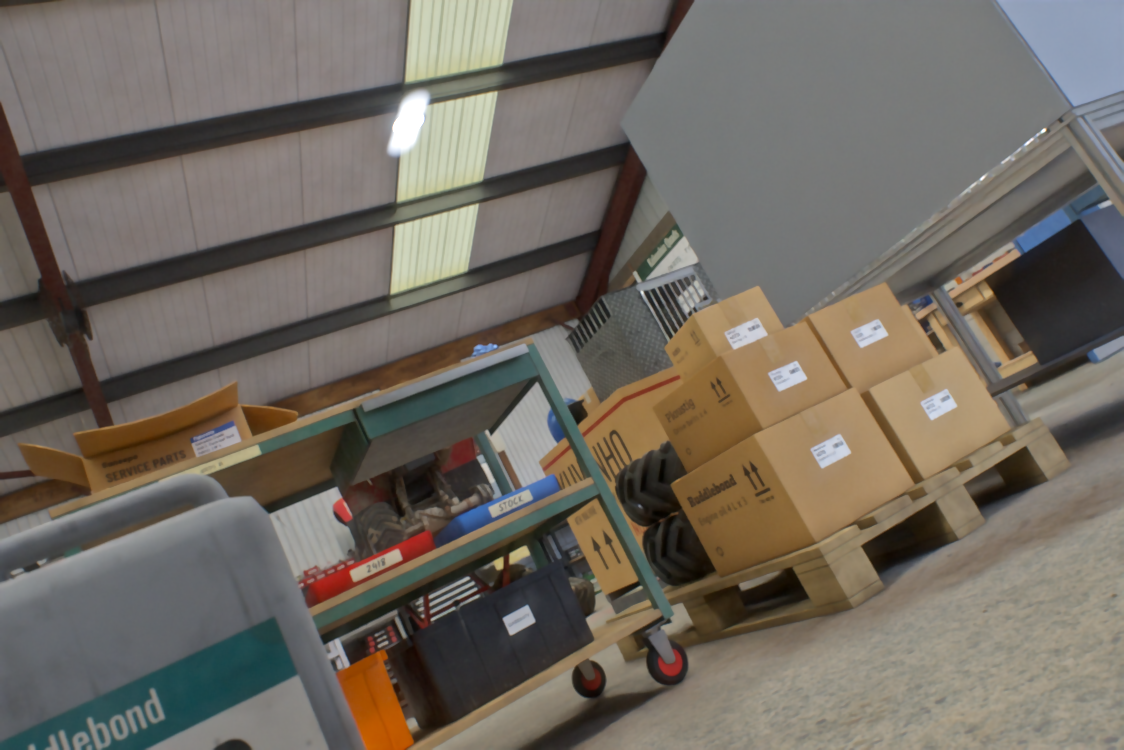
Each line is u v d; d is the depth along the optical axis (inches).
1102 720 30.41
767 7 104.68
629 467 106.84
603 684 96.03
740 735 51.79
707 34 114.36
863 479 80.07
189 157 284.56
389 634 360.94
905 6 89.62
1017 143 84.36
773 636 77.52
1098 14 86.52
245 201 310.62
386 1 279.28
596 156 396.67
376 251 367.80
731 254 123.82
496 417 93.58
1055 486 79.31
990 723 34.86
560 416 83.45
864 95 97.20
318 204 330.08
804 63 102.71
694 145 123.16
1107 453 82.23
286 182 313.84
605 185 420.27
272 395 406.80
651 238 412.37
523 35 320.61
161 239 303.87
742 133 114.64
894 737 38.76
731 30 110.64
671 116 125.34
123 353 335.84
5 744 19.08
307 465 87.50
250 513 22.62
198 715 20.43
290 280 353.72
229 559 21.97
